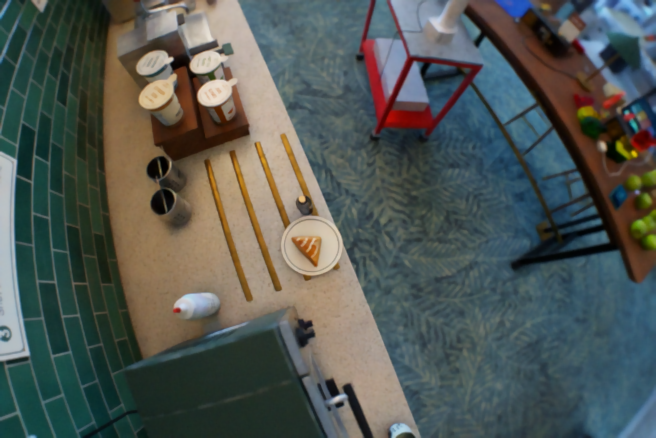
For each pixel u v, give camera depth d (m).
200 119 0.728
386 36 2.122
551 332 1.491
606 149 0.830
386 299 1.540
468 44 1.083
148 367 0.345
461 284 1.575
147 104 0.540
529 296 1.560
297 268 0.668
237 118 0.722
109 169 0.734
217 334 0.496
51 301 0.384
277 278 0.670
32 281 0.354
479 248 1.640
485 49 2.178
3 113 0.347
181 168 0.741
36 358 0.298
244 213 0.713
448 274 1.590
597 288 1.581
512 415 1.334
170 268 0.666
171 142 0.659
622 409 1.280
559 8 1.900
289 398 0.345
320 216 0.718
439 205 1.708
